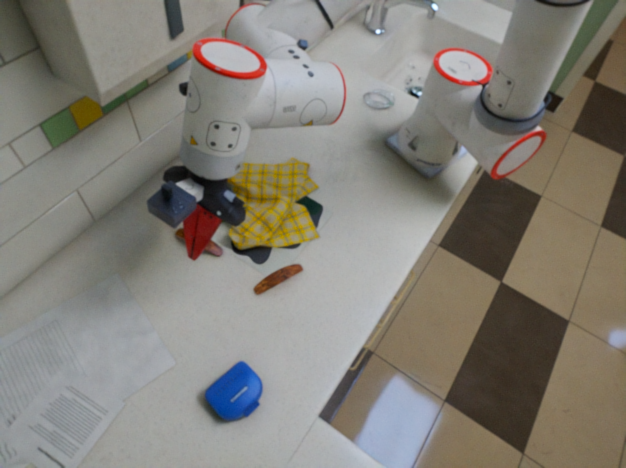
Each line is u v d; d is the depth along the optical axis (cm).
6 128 57.4
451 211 202.6
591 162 229.8
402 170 96.6
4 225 65.2
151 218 83.9
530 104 67.4
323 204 89.4
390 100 109.9
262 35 53.0
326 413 148.0
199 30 63.1
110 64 53.0
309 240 83.9
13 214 65.6
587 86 268.4
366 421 147.7
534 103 67.5
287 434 64.5
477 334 169.0
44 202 69.4
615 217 209.3
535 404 155.6
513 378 160.3
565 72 232.4
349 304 77.3
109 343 69.8
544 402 156.3
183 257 79.7
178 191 51.2
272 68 47.0
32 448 60.5
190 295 75.7
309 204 88.9
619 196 217.4
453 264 186.2
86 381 66.1
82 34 47.5
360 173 95.1
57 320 71.1
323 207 88.7
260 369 69.6
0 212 63.5
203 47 43.9
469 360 162.9
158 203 49.7
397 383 155.8
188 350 70.3
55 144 65.3
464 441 146.6
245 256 80.8
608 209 211.8
